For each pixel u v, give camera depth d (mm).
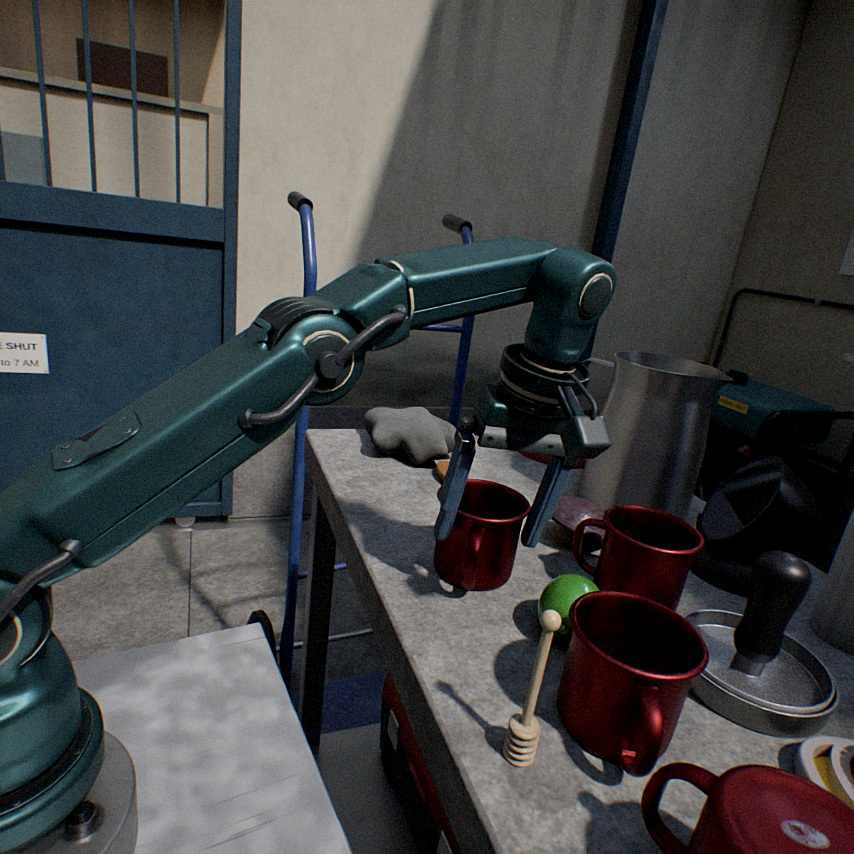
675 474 700
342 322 349
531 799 350
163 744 479
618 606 431
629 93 2118
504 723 403
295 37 1749
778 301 2415
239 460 336
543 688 439
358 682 1487
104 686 527
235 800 441
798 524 572
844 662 515
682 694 368
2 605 281
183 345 1889
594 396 2593
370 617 554
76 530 301
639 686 356
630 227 2361
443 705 411
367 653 1603
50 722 328
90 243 1706
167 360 1888
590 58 2071
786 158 2382
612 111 2166
